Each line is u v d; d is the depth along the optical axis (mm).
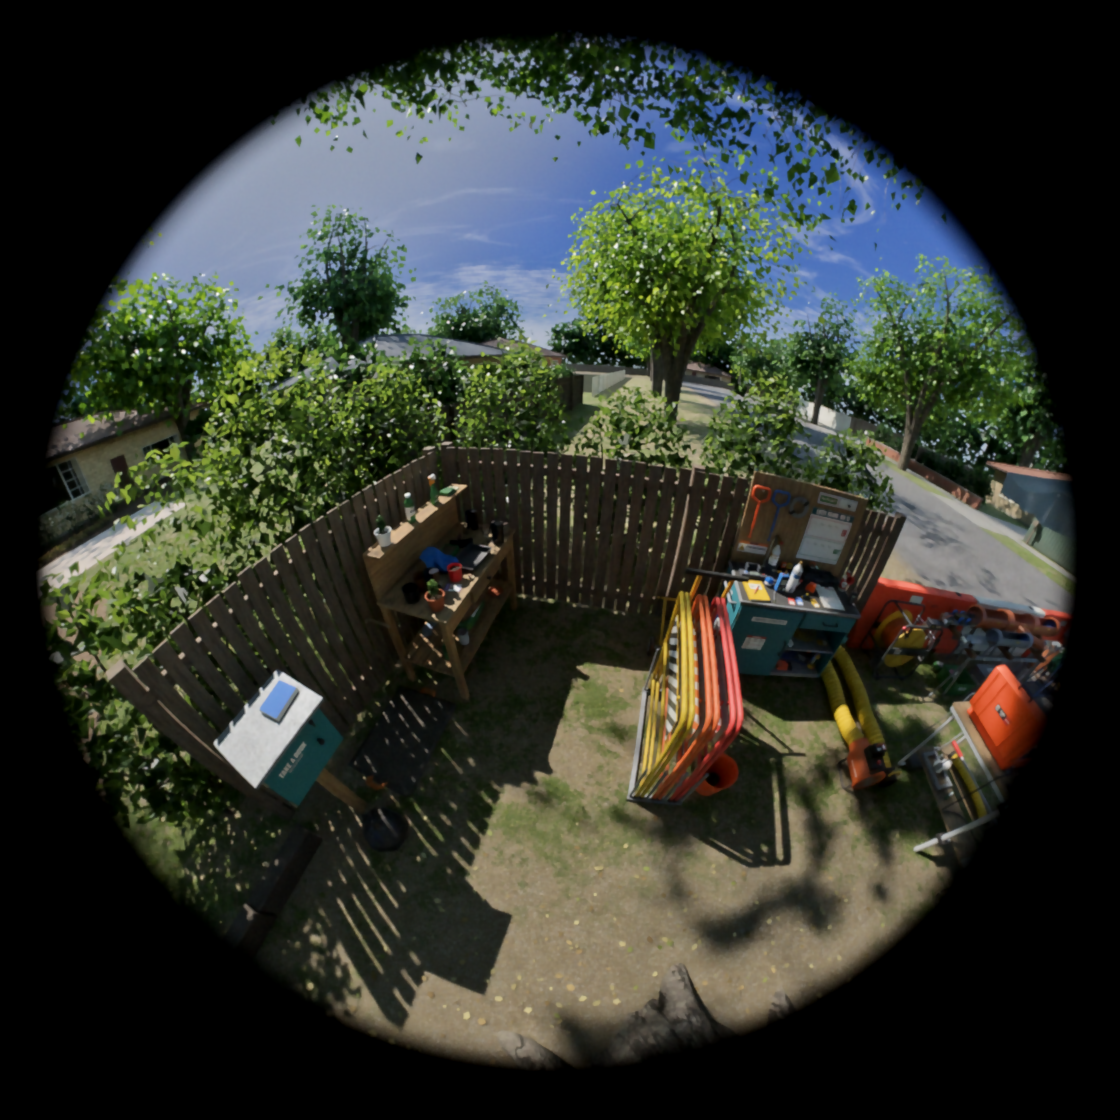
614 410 3345
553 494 2820
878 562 2241
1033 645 1235
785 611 2053
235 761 745
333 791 1277
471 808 1655
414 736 2040
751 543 2415
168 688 732
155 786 742
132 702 565
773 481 2129
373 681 2285
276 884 831
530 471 2774
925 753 1250
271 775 809
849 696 2163
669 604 3084
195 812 867
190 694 837
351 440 3160
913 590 2242
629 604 3194
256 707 977
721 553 2689
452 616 1998
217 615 1025
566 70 1766
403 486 2431
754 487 2160
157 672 691
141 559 3584
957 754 1142
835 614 1944
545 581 3329
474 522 2843
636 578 3028
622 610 3252
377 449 3092
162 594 1062
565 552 3077
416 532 2387
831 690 2157
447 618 1958
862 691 2031
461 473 2927
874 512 2062
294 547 1500
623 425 3285
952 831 712
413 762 1863
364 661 2178
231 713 1263
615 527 2830
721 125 2002
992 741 751
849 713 1886
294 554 1505
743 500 2430
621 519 2779
